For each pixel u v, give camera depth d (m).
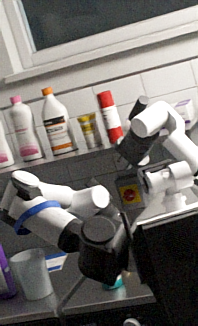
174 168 1.954
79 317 2.499
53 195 2.156
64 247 1.965
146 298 2.409
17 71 3.157
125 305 2.438
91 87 3.038
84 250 1.901
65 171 3.167
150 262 1.881
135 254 1.855
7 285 2.761
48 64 3.024
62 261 2.994
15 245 3.332
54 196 2.158
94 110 3.059
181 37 2.883
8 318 2.588
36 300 2.663
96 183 2.287
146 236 1.767
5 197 2.068
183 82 2.919
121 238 1.889
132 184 3.019
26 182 2.037
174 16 2.955
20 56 3.195
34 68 3.047
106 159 3.098
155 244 1.767
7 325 2.598
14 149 3.213
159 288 1.880
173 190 1.957
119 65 2.985
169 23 2.968
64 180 3.179
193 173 2.229
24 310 2.600
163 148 3.012
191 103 2.879
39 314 2.546
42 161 2.915
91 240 1.867
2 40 3.109
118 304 2.445
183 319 1.800
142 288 2.476
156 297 1.880
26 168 2.899
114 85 3.007
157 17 3.006
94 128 2.872
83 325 2.502
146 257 1.881
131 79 2.979
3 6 3.163
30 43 3.198
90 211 2.246
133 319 2.431
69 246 1.973
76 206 2.263
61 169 3.171
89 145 2.885
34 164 2.903
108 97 2.794
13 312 2.612
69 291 2.660
